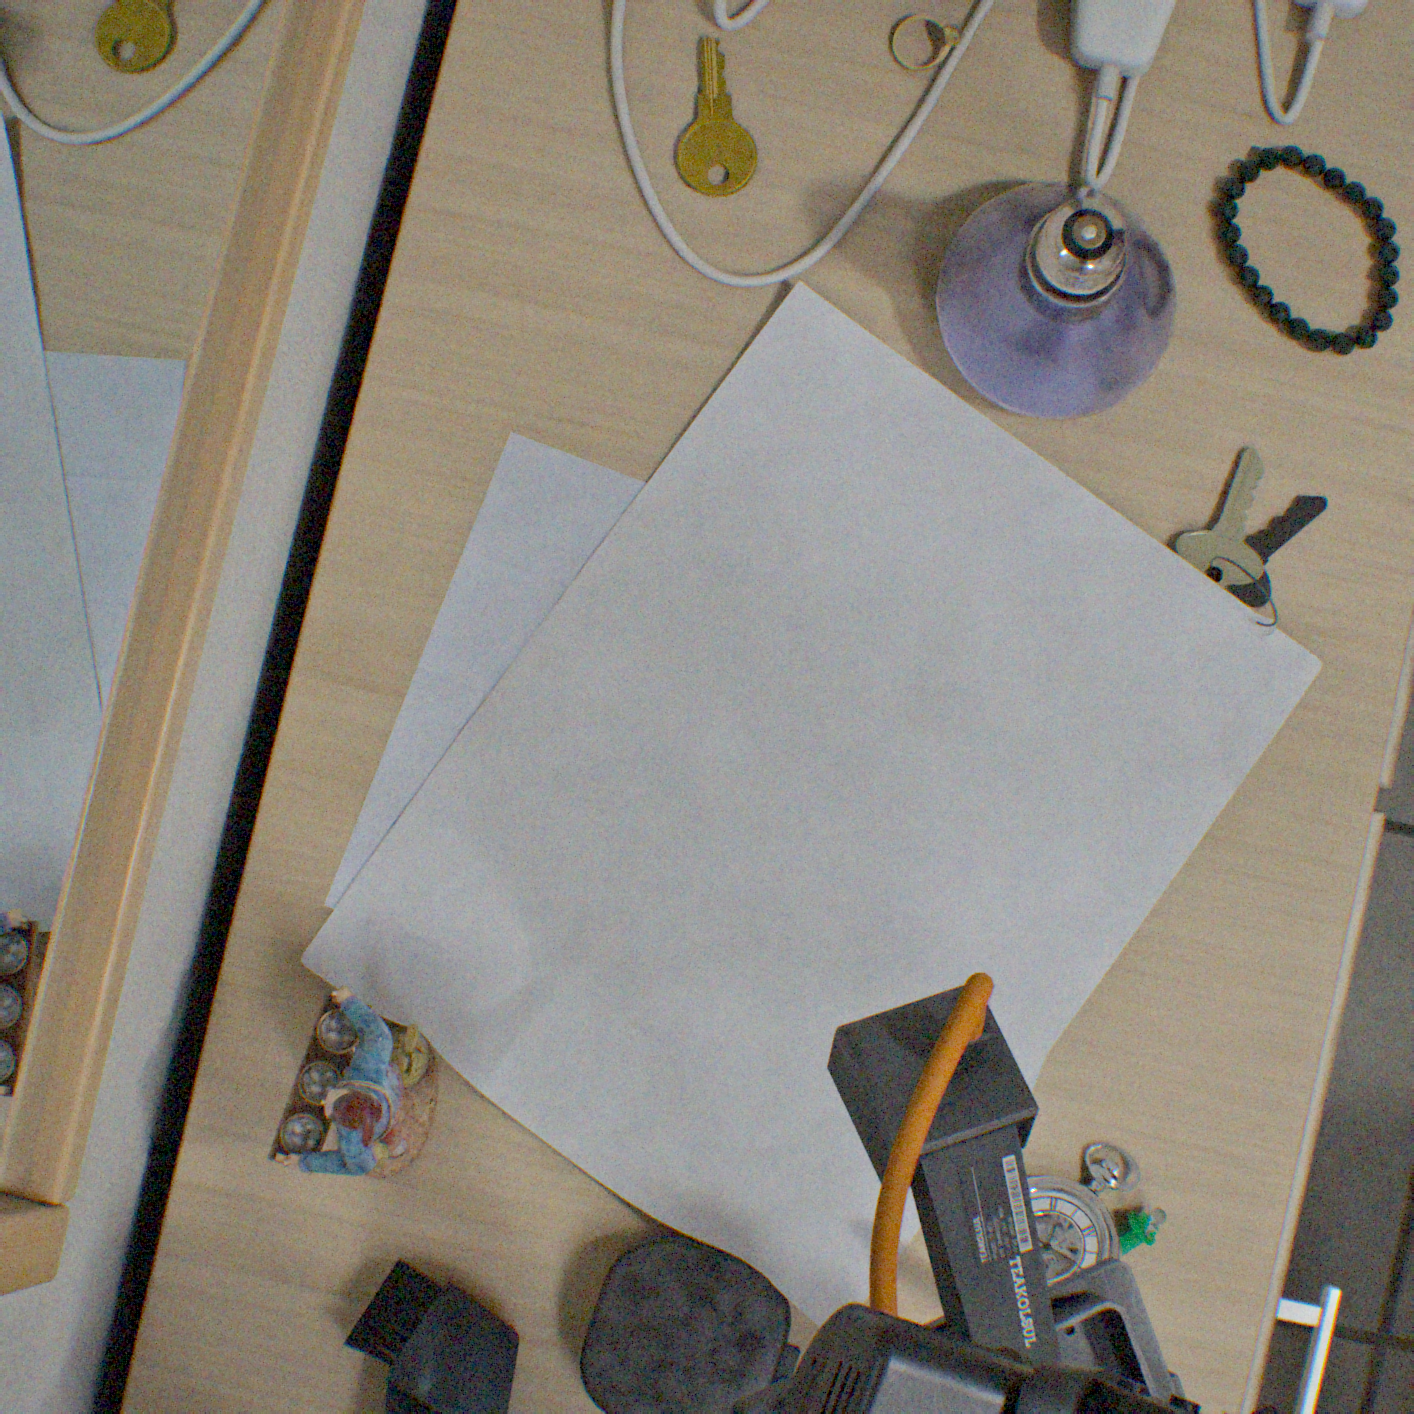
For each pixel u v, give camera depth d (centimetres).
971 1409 85.9
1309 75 120.2
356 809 118.4
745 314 120.0
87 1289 112.2
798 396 119.7
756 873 118.1
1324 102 120.8
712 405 119.5
